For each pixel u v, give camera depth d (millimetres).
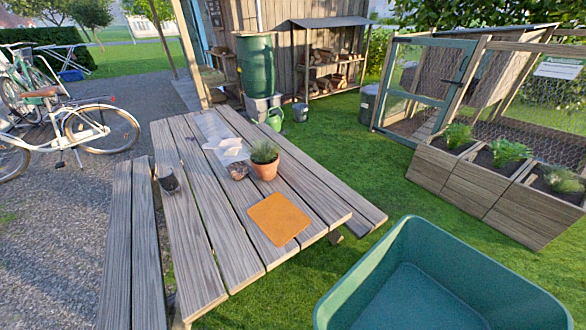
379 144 2743
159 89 5295
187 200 979
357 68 4759
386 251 982
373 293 947
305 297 1278
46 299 1314
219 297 635
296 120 3404
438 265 1025
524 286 821
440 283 1018
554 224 1341
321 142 2833
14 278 1430
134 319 840
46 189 2197
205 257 742
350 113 3631
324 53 3802
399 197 1946
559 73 1447
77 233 1722
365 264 871
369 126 3190
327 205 926
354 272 823
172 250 768
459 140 1767
